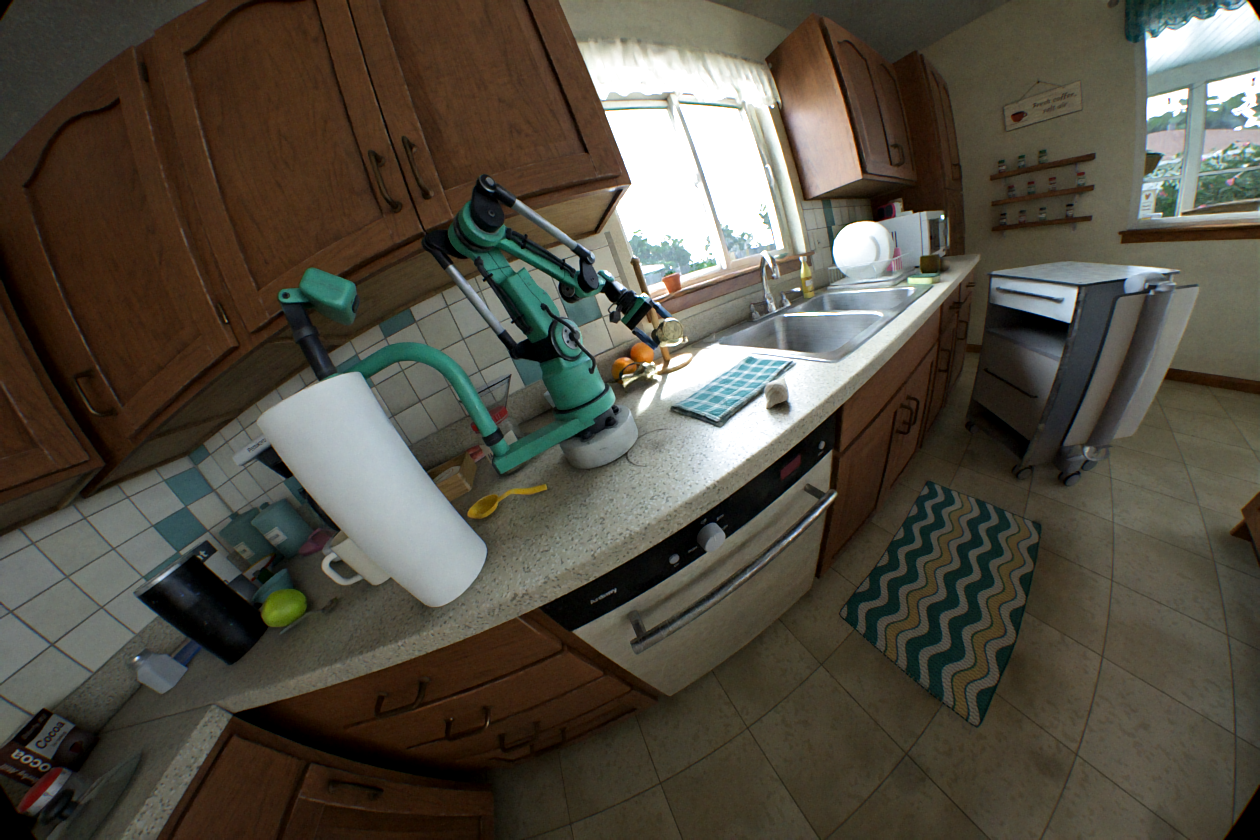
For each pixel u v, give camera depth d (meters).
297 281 0.265
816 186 0.896
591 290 0.429
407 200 0.307
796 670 0.544
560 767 0.460
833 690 0.453
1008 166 0.670
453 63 0.254
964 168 0.894
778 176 0.967
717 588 0.331
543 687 0.330
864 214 1.193
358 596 0.262
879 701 0.375
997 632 0.324
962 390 1.127
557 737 0.420
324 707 0.183
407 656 0.193
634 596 0.329
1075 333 0.324
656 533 0.270
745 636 0.577
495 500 0.395
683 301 0.881
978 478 0.700
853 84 0.568
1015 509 0.519
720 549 0.379
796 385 0.404
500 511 0.375
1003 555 0.450
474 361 0.693
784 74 0.683
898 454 0.711
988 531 0.535
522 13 0.255
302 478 0.149
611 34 0.483
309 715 0.174
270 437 0.132
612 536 0.264
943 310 0.635
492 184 0.240
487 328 0.684
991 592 0.404
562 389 0.375
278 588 0.269
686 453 0.355
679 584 0.366
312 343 0.227
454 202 0.339
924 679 0.356
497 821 0.322
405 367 0.616
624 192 0.487
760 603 0.530
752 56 0.646
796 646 0.604
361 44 0.179
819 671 0.513
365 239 0.298
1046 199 0.575
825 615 0.645
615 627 0.343
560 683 0.342
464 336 0.662
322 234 0.266
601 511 0.307
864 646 0.509
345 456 0.169
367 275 0.328
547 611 0.279
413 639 0.192
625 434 0.409
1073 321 0.320
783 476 0.383
